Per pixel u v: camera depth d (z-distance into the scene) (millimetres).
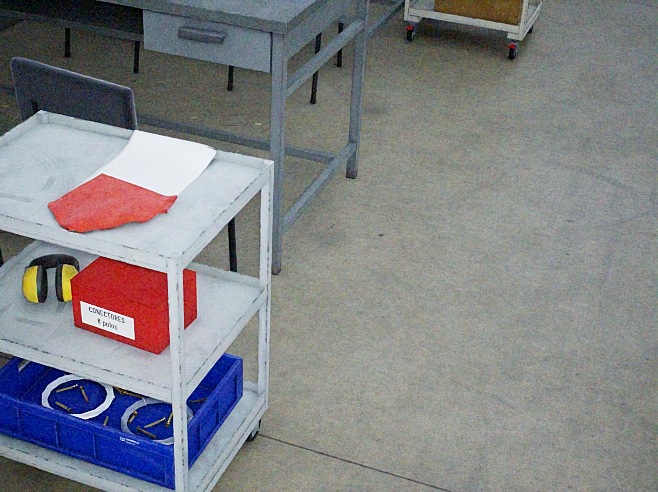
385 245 3581
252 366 2979
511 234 3688
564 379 2999
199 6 3012
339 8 3489
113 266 2314
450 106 4617
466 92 4761
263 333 2530
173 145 2366
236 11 2991
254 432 2688
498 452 2723
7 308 2367
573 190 3997
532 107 4655
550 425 2825
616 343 3162
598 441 2779
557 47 5327
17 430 2440
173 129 3986
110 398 2562
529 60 5149
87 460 2387
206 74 4788
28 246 2554
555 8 5864
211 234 2077
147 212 2117
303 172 4010
